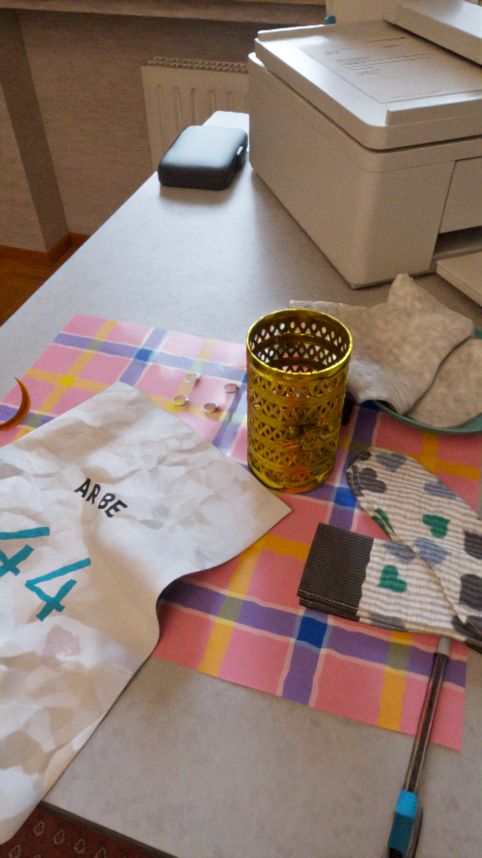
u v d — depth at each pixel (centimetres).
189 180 80.8
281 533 42.6
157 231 73.9
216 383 53.8
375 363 50.1
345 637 37.2
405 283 53.8
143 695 35.0
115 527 40.3
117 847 91.5
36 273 208.9
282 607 38.6
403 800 30.2
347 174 57.5
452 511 42.1
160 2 143.7
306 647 36.7
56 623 38.1
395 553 40.2
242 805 31.1
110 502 42.3
